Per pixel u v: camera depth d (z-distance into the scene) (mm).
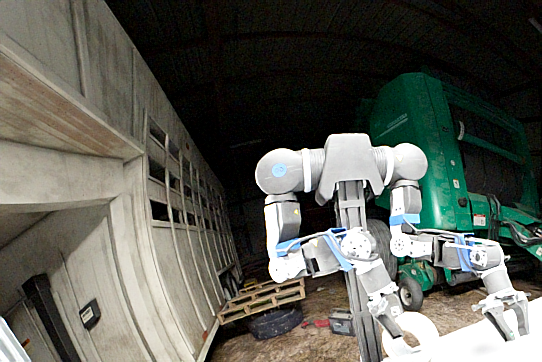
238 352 1970
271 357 1855
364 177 375
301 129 5135
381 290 402
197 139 2390
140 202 326
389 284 409
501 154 2045
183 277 979
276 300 1900
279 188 311
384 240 2543
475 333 628
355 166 352
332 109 4529
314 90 3131
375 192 406
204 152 3300
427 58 2431
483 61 2511
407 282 2281
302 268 391
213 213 1884
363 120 2407
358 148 330
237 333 2383
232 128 3066
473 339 600
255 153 5357
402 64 2765
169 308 762
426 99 1276
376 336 640
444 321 2305
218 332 2491
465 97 1438
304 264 391
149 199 392
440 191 1767
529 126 4418
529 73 2662
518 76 2975
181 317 909
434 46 1975
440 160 1618
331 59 1938
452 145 1597
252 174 6924
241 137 3842
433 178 1711
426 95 1248
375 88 3845
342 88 3462
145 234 456
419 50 2139
